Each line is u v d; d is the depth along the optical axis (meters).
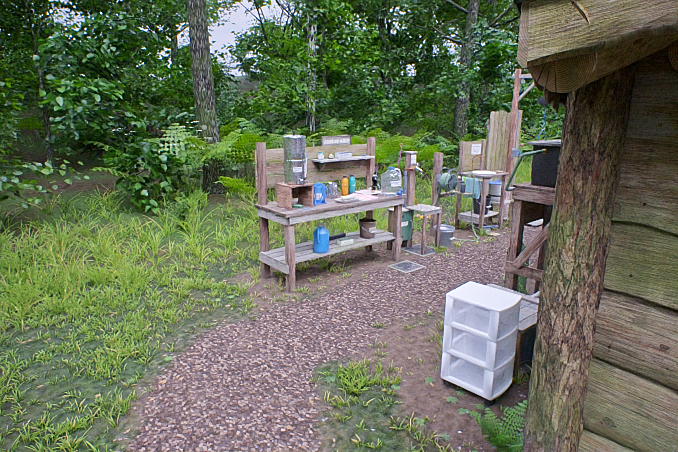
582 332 1.087
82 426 2.470
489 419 2.606
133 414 2.631
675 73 0.939
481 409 2.693
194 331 3.624
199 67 7.794
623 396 1.116
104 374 2.965
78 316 3.854
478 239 6.275
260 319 3.832
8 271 4.668
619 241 1.070
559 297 1.082
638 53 0.872
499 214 6.770
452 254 5.606
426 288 4.527
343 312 3.979
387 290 4.467
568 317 1.081
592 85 0.967
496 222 7.107
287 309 4.031
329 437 2.456
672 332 1.015
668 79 0.949
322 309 4.035
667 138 0.960
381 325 3.737
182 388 2.881
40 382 2.934
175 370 3.077
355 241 5.085
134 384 2.882
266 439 2.439
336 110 18.569
